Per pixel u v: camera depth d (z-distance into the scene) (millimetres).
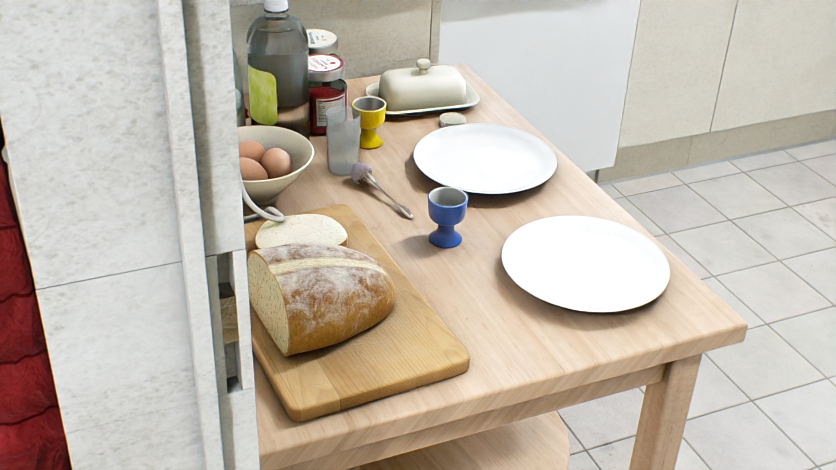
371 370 1058
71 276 643
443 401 1049
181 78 592
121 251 648
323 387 1034
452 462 1377
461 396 1057
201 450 761
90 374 687
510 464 1378
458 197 1283
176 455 754
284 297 1034
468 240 1298
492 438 1417
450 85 1579
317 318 1047
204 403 724
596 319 1172
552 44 2486
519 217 1348
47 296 643
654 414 1268
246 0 1577
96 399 699
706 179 2953
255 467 791
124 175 621
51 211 615
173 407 730
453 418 1061
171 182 636
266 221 1285
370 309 1092
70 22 561
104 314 667
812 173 3003
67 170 605
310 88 1544
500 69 2465
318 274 1062
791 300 2476
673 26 2620
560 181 1430
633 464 1338
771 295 2491
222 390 739
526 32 2439
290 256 1074
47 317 651
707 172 2986
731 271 2571
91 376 688
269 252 1080
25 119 580
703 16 2641
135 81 593
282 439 997
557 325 1160
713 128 2863
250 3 1582
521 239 1278
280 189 1316
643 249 1270
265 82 1389
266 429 1007
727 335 1171
